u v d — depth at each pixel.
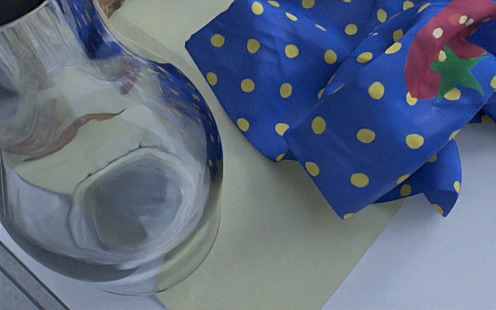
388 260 0.363
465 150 0.387
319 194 0.376
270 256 0.363
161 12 0.423
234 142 0.389
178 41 0.412
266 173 0.381
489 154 0.386
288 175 0.380
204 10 0.422
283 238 0.367
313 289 0.356
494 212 0.372
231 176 0.381
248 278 0.359
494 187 0.378
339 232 0.368
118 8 0.411
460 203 0.375
